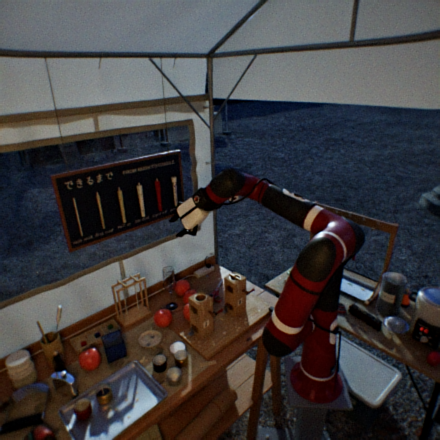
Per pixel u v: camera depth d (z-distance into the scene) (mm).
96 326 1492
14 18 941
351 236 936
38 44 1072
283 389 2074
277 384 1760
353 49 1119
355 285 1888
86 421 1074
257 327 1458
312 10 1181
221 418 1594
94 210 1411
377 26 1042
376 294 1774
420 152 7846
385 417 1877
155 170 1561
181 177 1680
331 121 12877
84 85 1301
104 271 1581
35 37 1033
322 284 910
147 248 1711
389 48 1034
